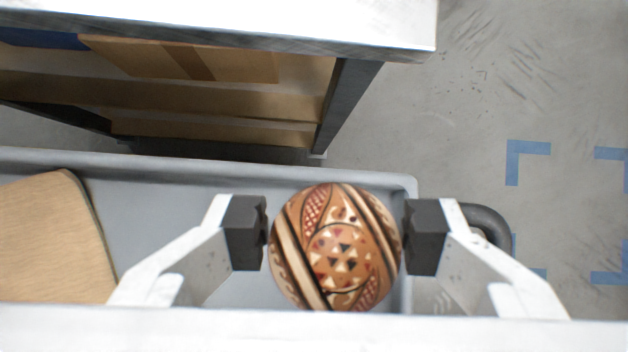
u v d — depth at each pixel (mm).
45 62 594
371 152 1140
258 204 100
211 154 1101
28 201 250
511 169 1174
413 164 1149
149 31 247
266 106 620
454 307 1141
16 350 55
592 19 1218
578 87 1205
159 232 261
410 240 96
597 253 1187
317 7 246
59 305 63
